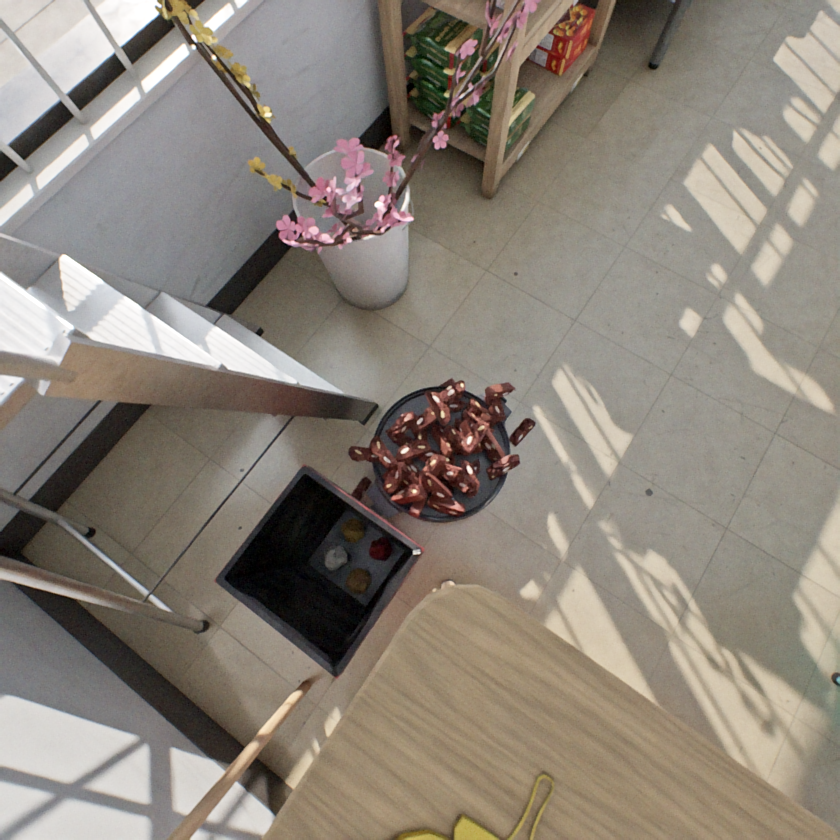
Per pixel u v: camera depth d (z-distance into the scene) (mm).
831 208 1348
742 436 1167
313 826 328
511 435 1157
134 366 479
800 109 1452
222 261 1156
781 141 1419
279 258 1335
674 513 1119
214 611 1081
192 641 1064
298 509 866
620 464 1155
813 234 1325
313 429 1198
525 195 1385
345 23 1061
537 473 1153
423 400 1109
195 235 1041
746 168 1394
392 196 1002
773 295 1275
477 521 1124
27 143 733
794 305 1265
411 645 359
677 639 1042
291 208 1262
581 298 1285
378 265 1073
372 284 1147
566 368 1229
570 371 1226
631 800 328
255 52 913
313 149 1205
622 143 1431
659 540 1102
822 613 1050
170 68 791
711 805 326
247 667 1046
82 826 645
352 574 1057
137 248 936
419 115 1352
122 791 731
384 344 1260
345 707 1020
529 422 1159
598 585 1078
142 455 1189
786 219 1341
